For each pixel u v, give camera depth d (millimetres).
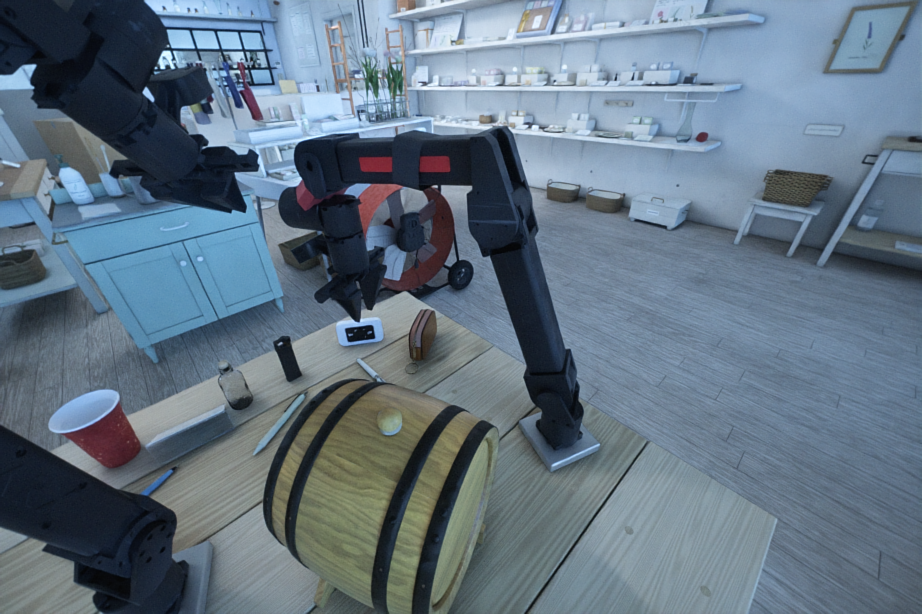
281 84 4321
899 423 1459
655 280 2497
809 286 2371
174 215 1689
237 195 451
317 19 5780
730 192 3122
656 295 2332
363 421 319
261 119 3795
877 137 2419
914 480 1260
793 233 2920
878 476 1276
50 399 1707
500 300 2335
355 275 560
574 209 3820
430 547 258
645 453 561
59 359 1956
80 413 549
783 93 2662
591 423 612
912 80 2234
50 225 2038
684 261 2727
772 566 1057
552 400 493
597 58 3489
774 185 2670
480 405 652
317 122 2776
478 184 375
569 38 3308
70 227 1463
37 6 241
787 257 2734
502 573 432
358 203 505
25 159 5300
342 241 523
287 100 4293
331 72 6050
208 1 6213
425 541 260
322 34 5837
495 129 393
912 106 2270
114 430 540
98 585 355
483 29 4272
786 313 2123
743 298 2272
